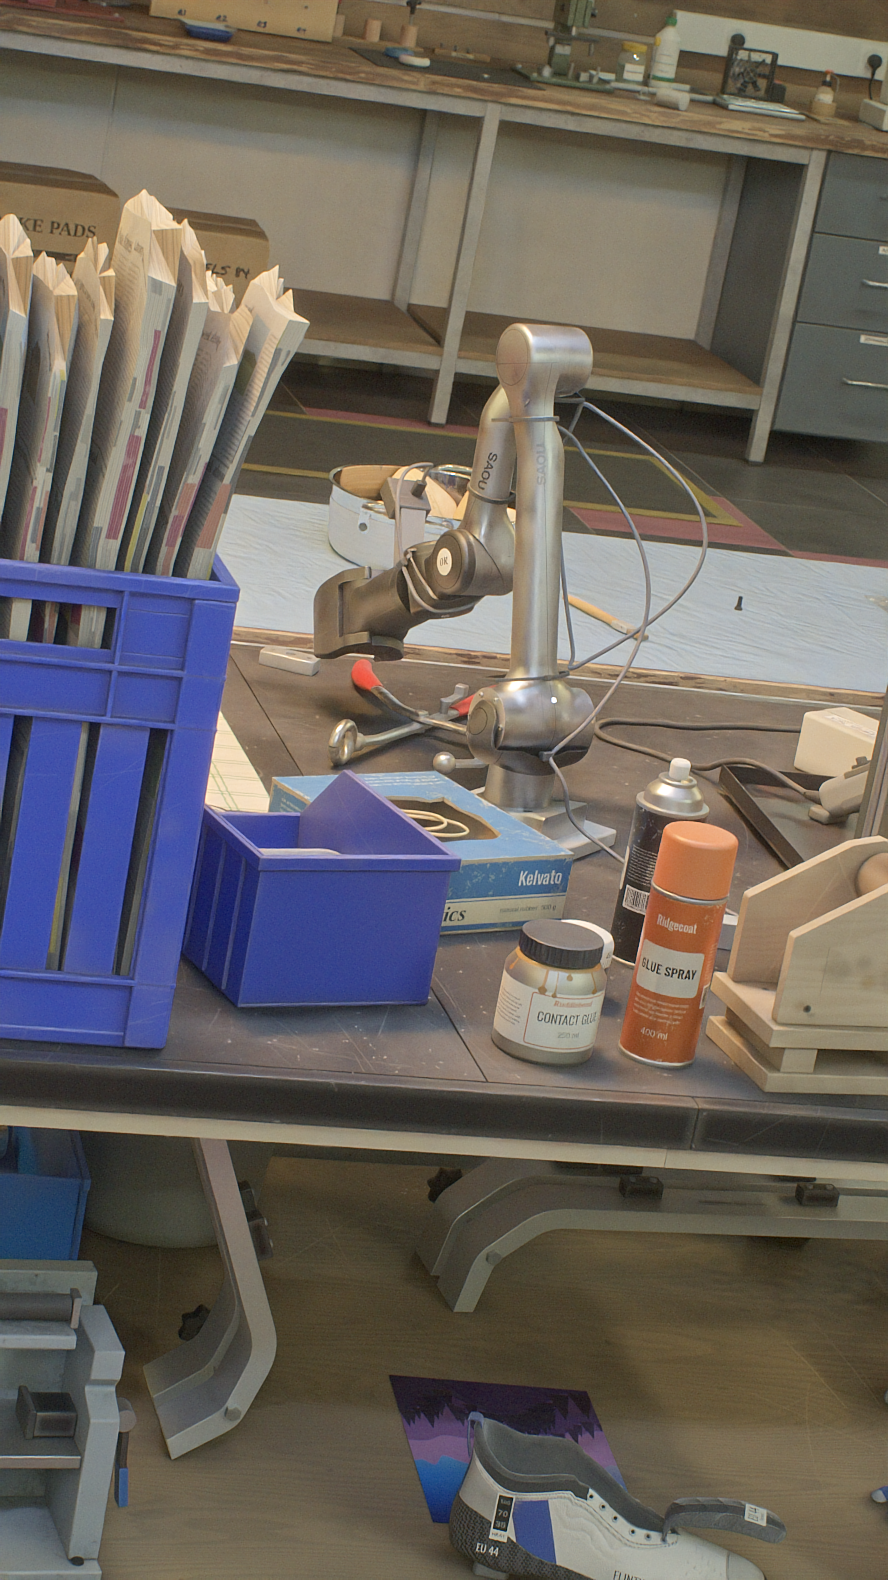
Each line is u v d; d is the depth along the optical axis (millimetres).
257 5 9190
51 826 2727
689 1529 3466
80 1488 3155
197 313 2652
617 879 3419
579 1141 2877
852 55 9832
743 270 9814
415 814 3407
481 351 9285
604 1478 3317
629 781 3740
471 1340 3781
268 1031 2888
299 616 4109
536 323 9847
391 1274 3904
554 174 9826
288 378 9586
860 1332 3967
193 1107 2790
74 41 8763
